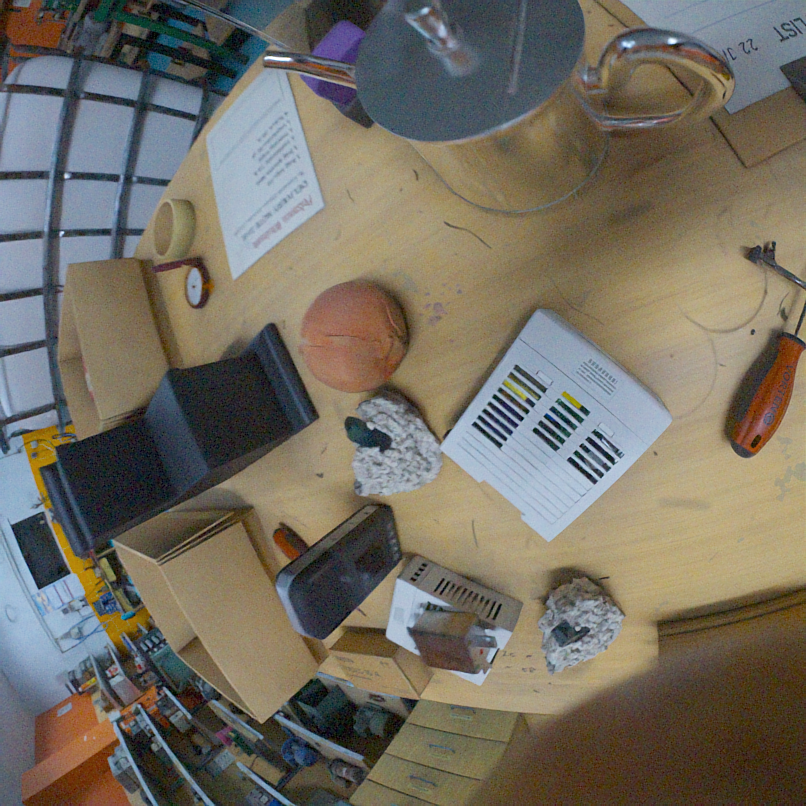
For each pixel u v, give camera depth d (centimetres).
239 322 35.8
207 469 24.4
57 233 59.6
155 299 43.3
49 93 36.2
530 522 21.3
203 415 25.7
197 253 37.5
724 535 18.0
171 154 77.2
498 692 31.6
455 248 22.8
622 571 22.4
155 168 75.7
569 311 20.4
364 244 26.1
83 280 33.9
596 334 20.0
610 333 19.5
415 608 28.4
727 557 18.1
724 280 15.2
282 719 163.3
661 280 17.2
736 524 17.5
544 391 20.0
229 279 35.2
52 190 51.4
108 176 63.7
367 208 25.1
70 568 335.5
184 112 70.6
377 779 102.7
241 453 27.2
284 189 28.3
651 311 17.9
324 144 25.4
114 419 34.4
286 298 31.4
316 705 186.9
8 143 35.9
